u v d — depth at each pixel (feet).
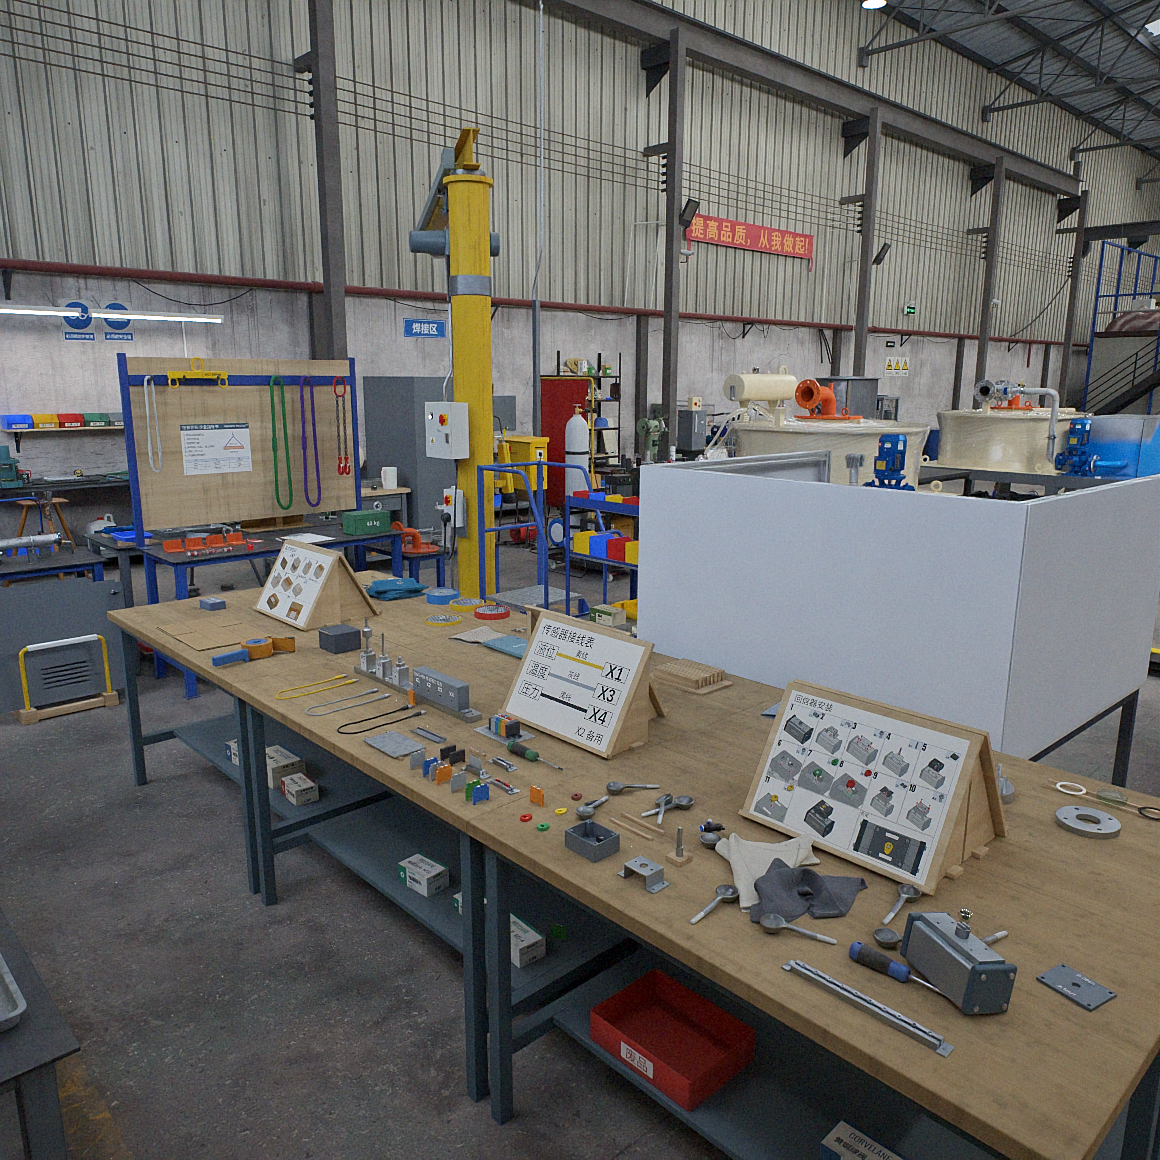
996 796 6.374
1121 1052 4.511
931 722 6.238
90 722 15.852
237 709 10.124
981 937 5.437
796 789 6.686
